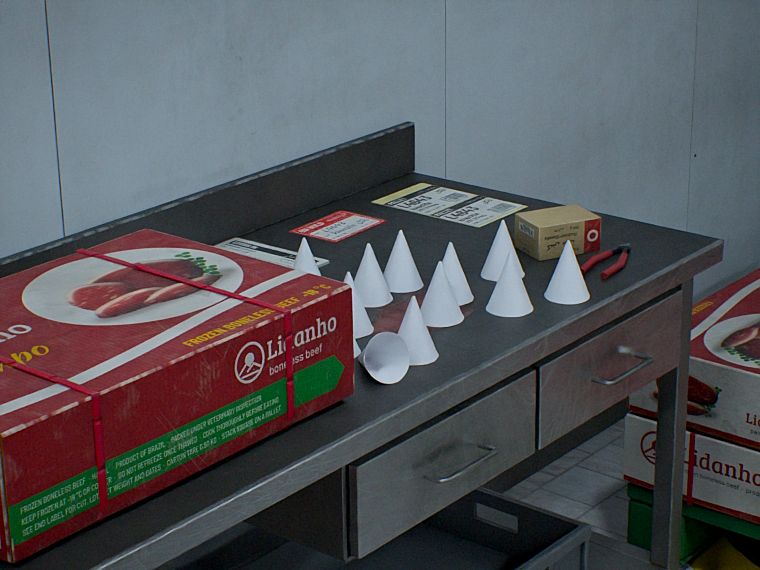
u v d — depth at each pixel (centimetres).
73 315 225.5
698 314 366.1
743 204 462.2
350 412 236.9
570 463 412.4
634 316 289.1
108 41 276.9
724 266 461.2
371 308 273.4
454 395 247.1
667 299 296.7
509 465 268.4
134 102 284.1
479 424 259.3
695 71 426.7
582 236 294.7
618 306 278.1
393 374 247.9
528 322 266.8
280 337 225.6
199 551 320.6
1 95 262.7
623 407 434.4
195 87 294.2
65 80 271.8
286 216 315.6
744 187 460.5
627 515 387.7
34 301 230.5
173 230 293.8
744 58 445.1
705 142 438.4
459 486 258.7
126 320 223.5
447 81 349.0
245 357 221.0
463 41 350.3
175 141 293.3
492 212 317.5
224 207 302.3
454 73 350.2
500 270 283.7
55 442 198.5
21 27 262.9
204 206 298.4
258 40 303.8
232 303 228.9
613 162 405.7
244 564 300.4
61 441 199.2
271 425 227.9
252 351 221.8
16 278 238.9
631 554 326.8
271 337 224.1
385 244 302.1
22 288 235.2
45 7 265.9
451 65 348.9
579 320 269.5
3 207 267.6
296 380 230.1
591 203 402.0
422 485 251.0
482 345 258.5
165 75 288.2
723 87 439.6
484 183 366.7
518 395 266.1
